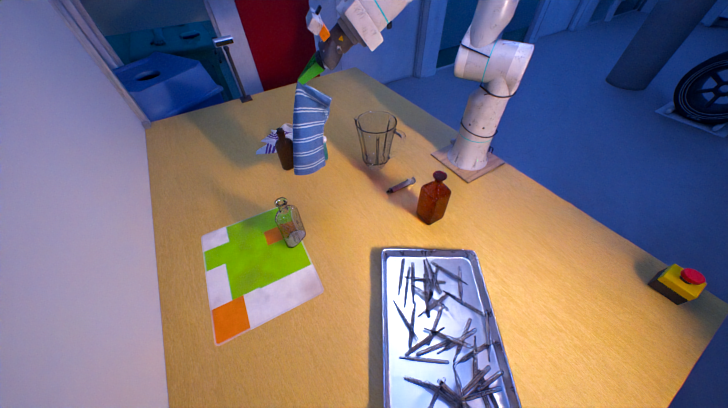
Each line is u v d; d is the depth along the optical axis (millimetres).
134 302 594
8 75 549
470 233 817
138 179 926
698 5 2307
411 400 540
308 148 737
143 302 625
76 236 520
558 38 4090
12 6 682
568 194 1872
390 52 2895
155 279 724
